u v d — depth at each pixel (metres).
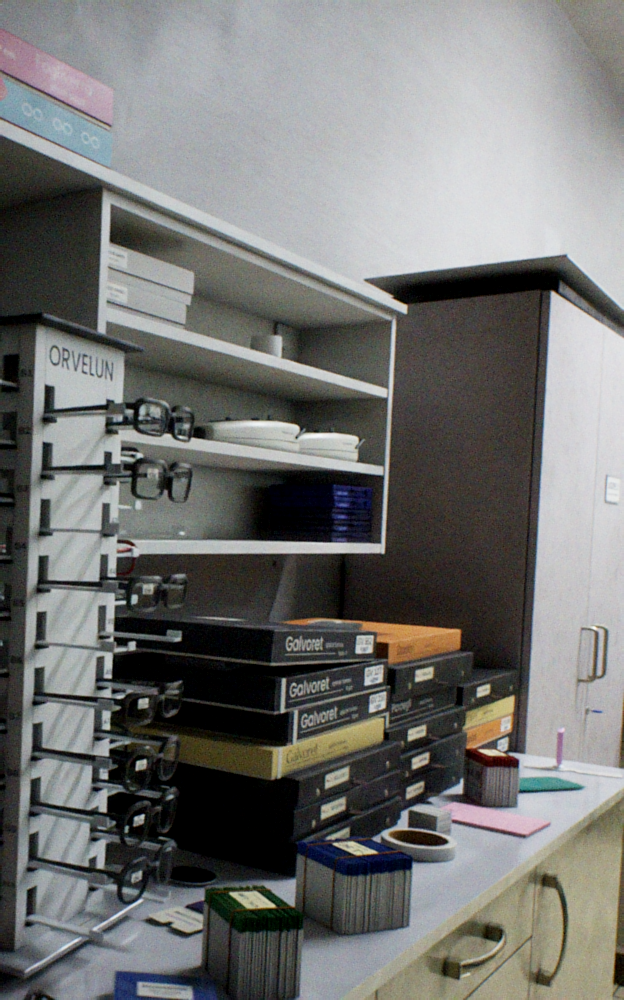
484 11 2.955
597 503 2.520
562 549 2.309
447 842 1.474
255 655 1.315
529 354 2.168
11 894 1.045
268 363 1.721
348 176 2.360
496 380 2.210
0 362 1.042
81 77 1.308
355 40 2.350
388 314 2.068
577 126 3.717
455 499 2.266
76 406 1.089
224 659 1.344
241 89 1.995
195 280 1.791
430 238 2.743
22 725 1.035
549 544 2.230
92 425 1.119
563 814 1.703
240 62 1.988
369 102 2.422
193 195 1.891
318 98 2.232
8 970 1.008
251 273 1.731
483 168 3.016
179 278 1.548
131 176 1.748
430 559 2.302
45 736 1.072
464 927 1.349
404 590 2.339
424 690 1.726
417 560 2.320
